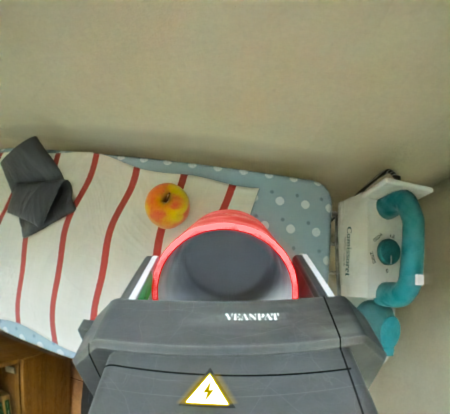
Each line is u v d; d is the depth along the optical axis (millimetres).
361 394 60
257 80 265
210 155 453
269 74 254
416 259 261
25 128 403
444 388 282
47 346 320
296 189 401
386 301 293
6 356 629
